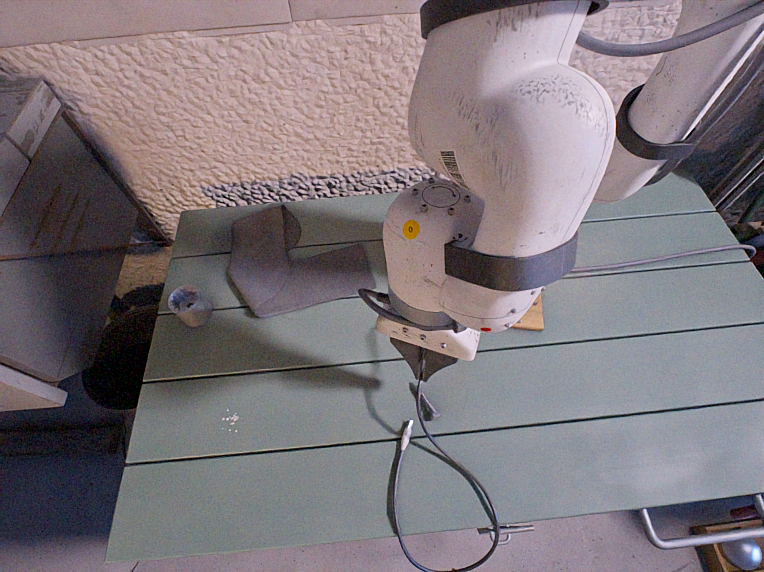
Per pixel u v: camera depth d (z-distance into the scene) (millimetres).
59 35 513
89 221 646
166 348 564
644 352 542
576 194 205
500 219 215
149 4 494
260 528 446
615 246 636
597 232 652
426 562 864
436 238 265
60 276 574
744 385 515
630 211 673
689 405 504
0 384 492
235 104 627
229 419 510
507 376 530
